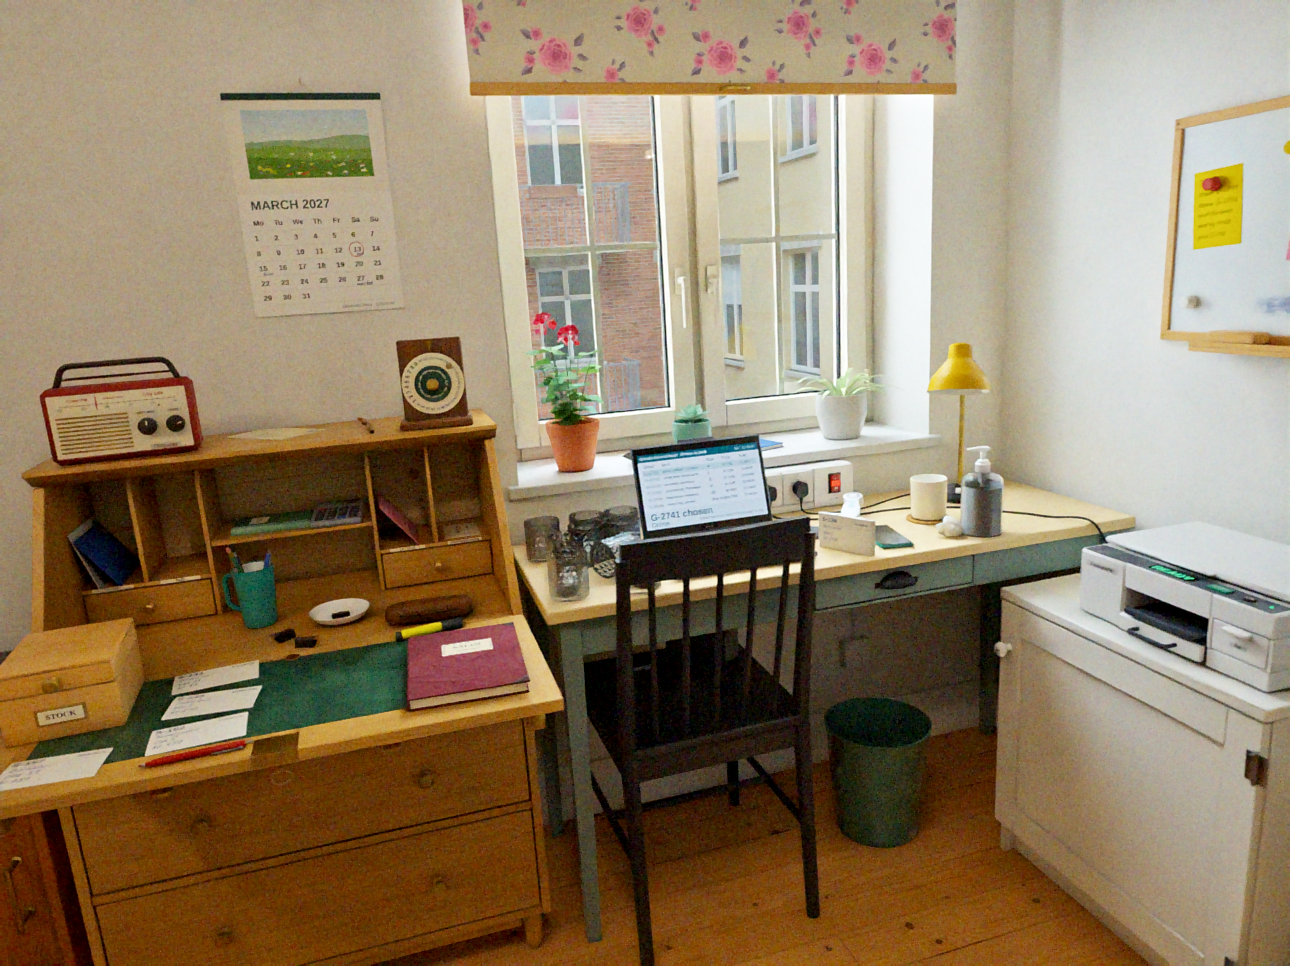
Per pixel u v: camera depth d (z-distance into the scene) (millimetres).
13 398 1742
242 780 1563
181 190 1755
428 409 1759
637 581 1586
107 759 1211
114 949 1556
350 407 1930
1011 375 2374
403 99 1839
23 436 1760
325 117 1798
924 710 2534
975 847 2068
